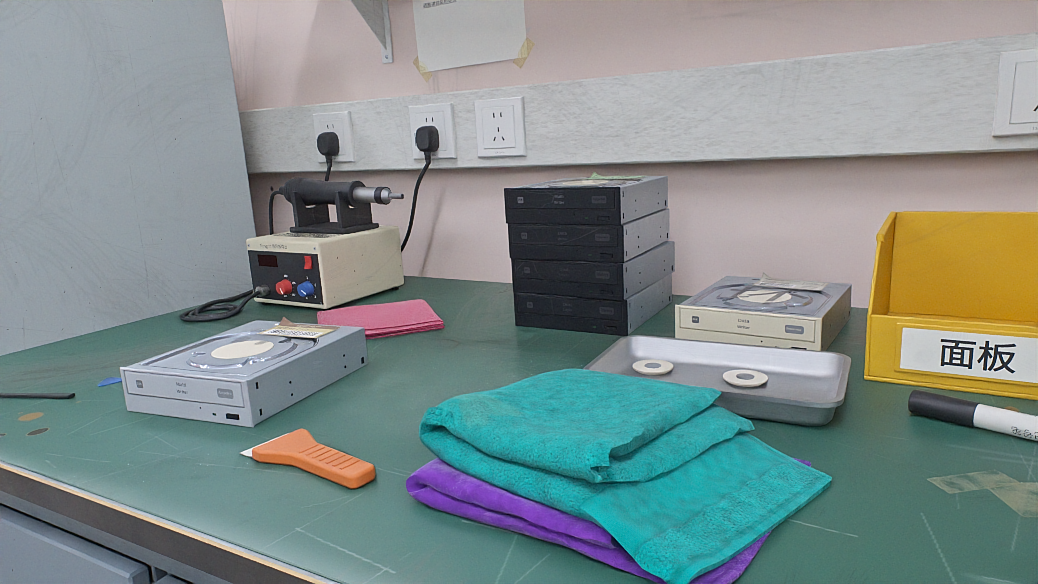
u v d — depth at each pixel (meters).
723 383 0.626
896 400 0.580
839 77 0.839
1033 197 0.809
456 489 0.434
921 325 0.594
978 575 0.360
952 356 0.587
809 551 0.385
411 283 1.155
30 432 0.615
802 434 0.527
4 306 0.972
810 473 0.458
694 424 0.473
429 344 0.807
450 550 0.403
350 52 1.262
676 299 0.953
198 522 0.450
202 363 0.643
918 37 0.831
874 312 0.643
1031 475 0.454
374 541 0.417
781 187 0.941
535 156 1.066
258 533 0.433
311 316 0.970
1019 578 0.357
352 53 1.261
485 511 0.425
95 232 1.066
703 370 0.662
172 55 1.152
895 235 0.803
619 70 1.019
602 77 0.989
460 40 1.140
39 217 1.001
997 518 0.409
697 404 0.487
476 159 1.121
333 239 0.986
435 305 0.994
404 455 0.527
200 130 1.202
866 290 0.916
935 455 0.485
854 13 0.858
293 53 1.332
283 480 0.499
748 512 0.409
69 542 0.569
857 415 0.555
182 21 1.163
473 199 1.196
